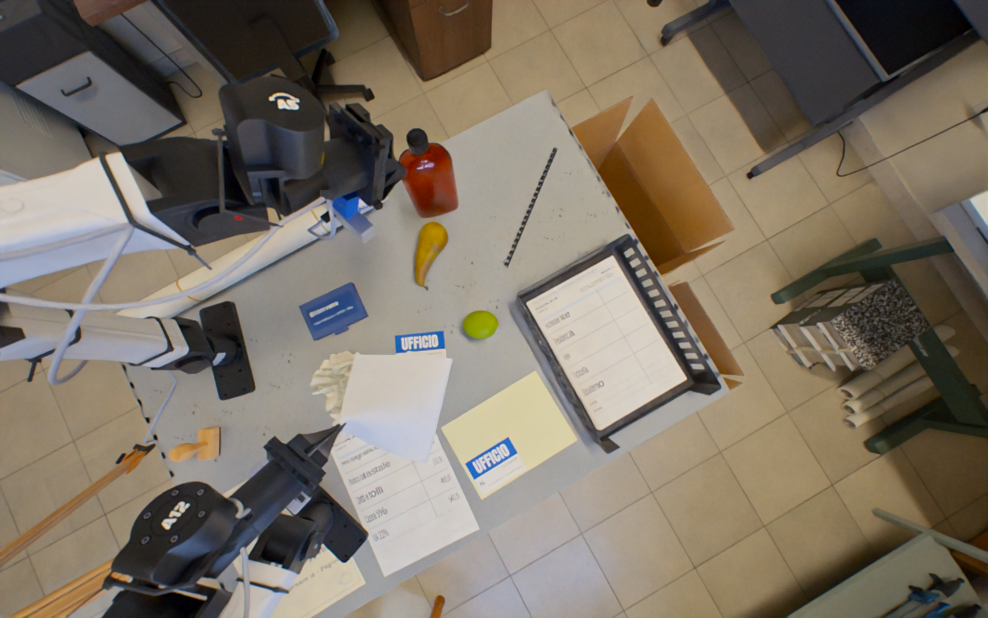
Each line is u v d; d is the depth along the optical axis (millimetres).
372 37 1633
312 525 481
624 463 1451
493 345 619
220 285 596
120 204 229
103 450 1455
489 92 1607
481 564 1413
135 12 1370
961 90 1232
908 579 1230
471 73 1616
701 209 986
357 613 1396
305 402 610
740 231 1546
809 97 1209
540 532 1425
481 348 619
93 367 1488
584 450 602
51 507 1433
